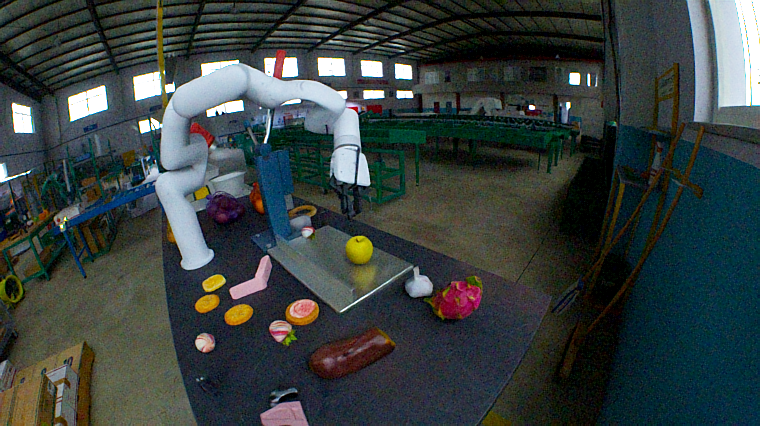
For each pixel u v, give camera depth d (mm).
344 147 673
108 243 2728
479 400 323
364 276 637
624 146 1405
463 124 5758
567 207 2258
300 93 581
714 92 367
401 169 3227
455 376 372
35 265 1669
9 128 4250
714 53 284
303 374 395
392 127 6056
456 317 466
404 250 761
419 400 340
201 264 727
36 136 7557
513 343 414
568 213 2267
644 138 1253
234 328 493
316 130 697
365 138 3617
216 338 462
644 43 956
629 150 1382
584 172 2707
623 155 1433
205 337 418
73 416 498
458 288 457
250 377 382
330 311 544
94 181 2811
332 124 699
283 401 343
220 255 792
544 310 474
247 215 1120
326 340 468
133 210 3822
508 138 4161
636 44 1011
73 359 838
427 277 574
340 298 565
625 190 1498
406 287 564
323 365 362
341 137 683
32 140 7057
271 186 777
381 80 30507
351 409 333
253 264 734
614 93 4546
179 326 484
